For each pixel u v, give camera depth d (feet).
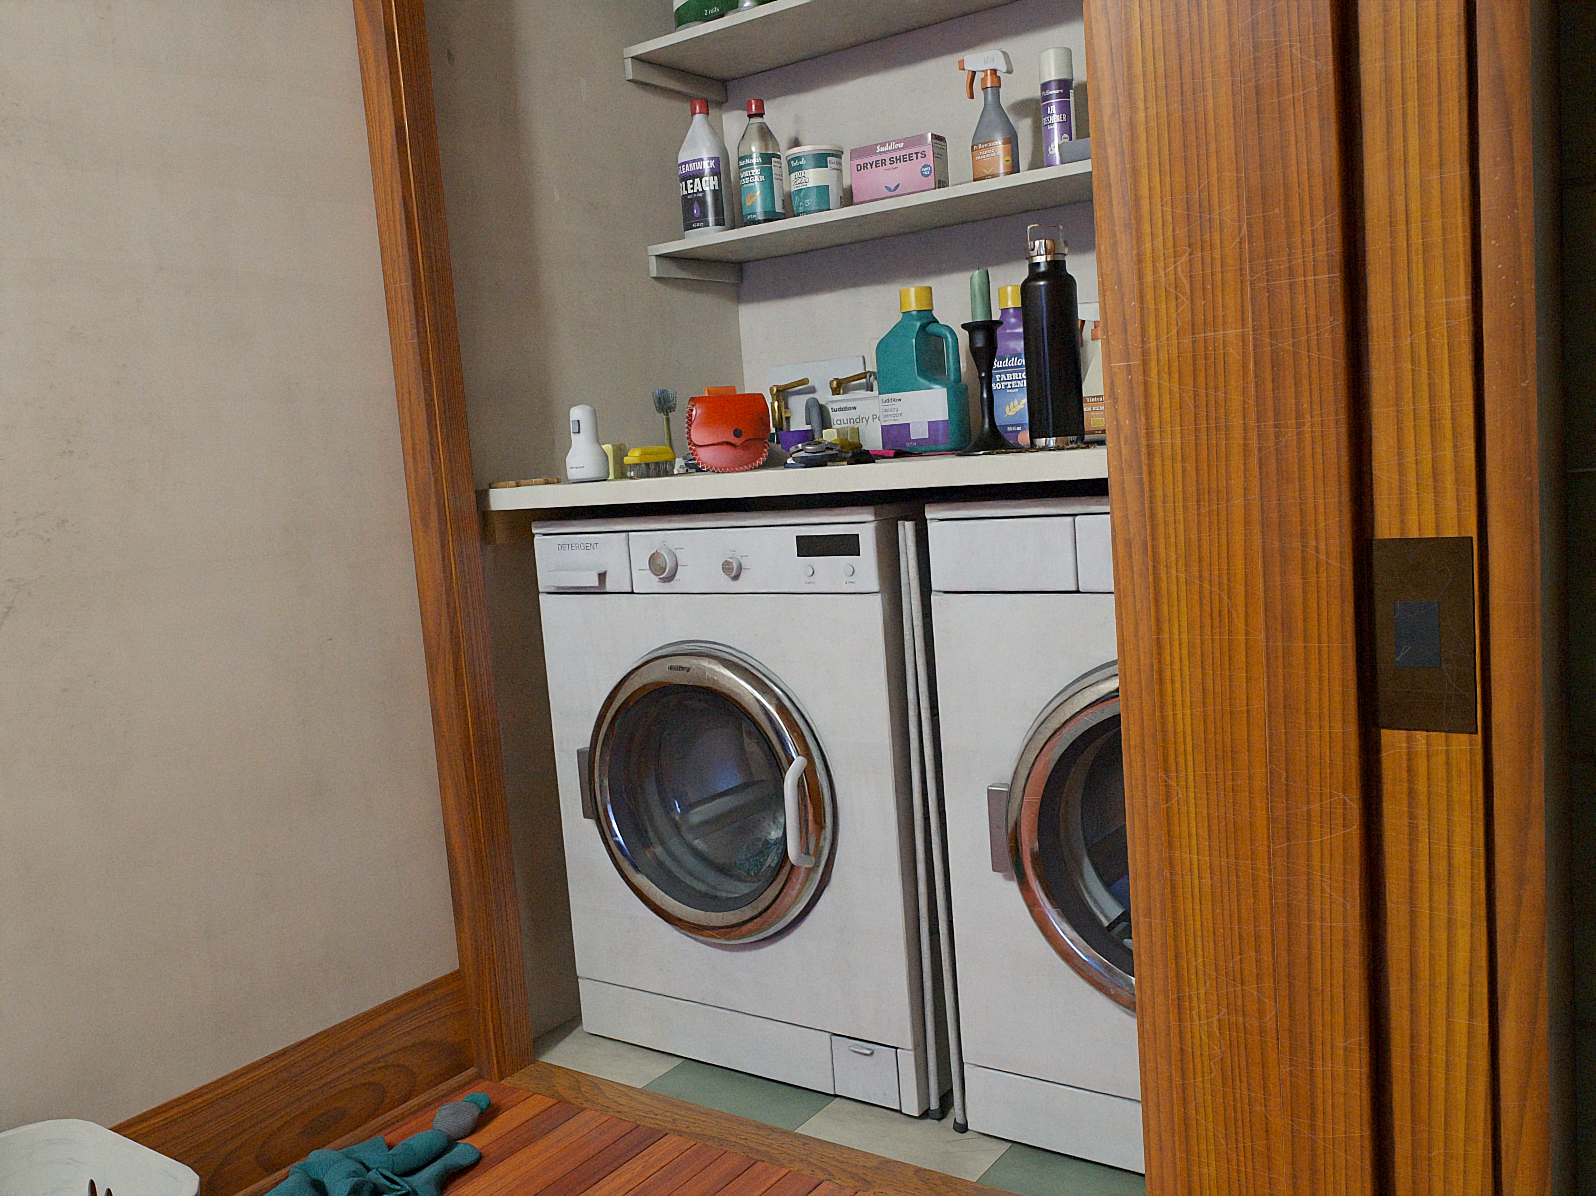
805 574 6.585
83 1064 5.928
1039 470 5.586
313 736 6.853
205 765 6.384
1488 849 1.632
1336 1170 1.739
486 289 7.761
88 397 5.941
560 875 8.238
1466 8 1.516
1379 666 1.657
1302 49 1.581
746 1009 7.224
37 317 5.767
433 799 7.462
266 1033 6.643
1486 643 1.603
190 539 6.322
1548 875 1.615
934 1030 6.690
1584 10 1.658
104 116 5.995
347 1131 6.953
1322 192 1.590
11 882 5.686
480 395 7.726
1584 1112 1.826
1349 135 1.598
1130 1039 5.955
